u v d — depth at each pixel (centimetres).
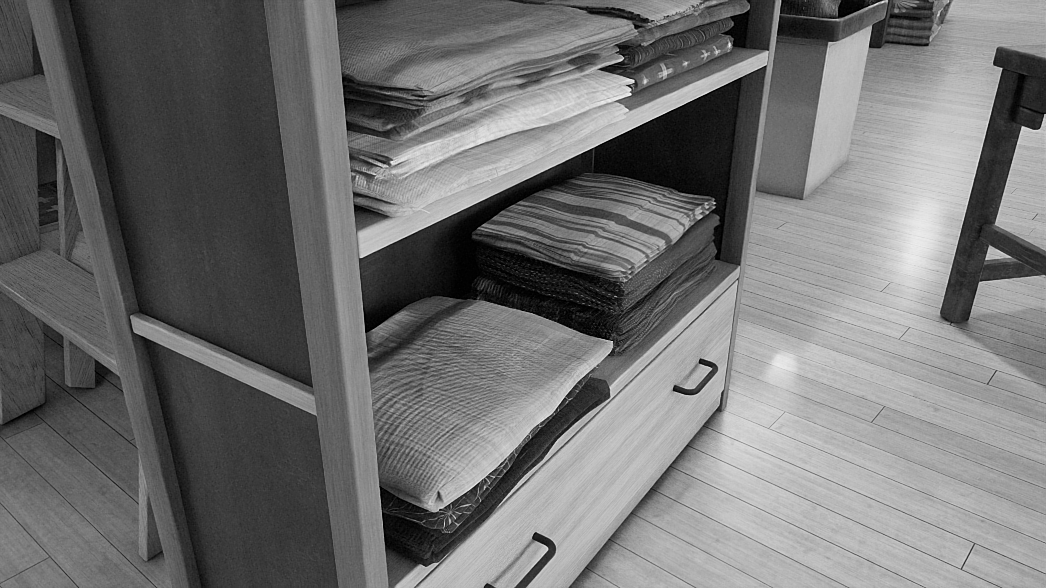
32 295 107.9
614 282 91.8
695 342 108.1
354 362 52.6
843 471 114.8
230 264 56.8
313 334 52.4
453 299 93.2
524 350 81.7
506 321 86.8
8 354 120.4
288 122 46.3
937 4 412.5
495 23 65.3
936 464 116.3
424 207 54.5
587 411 83.0
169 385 68.1
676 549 101.3
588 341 83.8
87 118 58.9
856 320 154.0
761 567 98.7
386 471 65.6
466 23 63.4
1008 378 136.4
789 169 210.2
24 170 114.8
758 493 110.6
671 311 103.7
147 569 97.8
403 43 53.9
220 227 55.8
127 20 53.0
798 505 108.5
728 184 113.0
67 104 58.5
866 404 129.4
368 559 59.4
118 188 61.2
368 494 57.4
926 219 199.9
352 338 51.9
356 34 56.5
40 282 110.8
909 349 144.6
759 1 101.7
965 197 213.8
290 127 46.4
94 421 124.1
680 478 113.2
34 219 117.7
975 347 145.4
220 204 54.8
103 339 97.7
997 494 110.7
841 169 233.7
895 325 152.4
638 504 108.5
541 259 94.3
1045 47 134.1
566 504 86.5
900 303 160.3
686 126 113.2
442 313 89.3
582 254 93.0
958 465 116.1
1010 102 135.1
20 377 122.7
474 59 52.5
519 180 63.2
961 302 151.4
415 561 65.3
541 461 78.9
